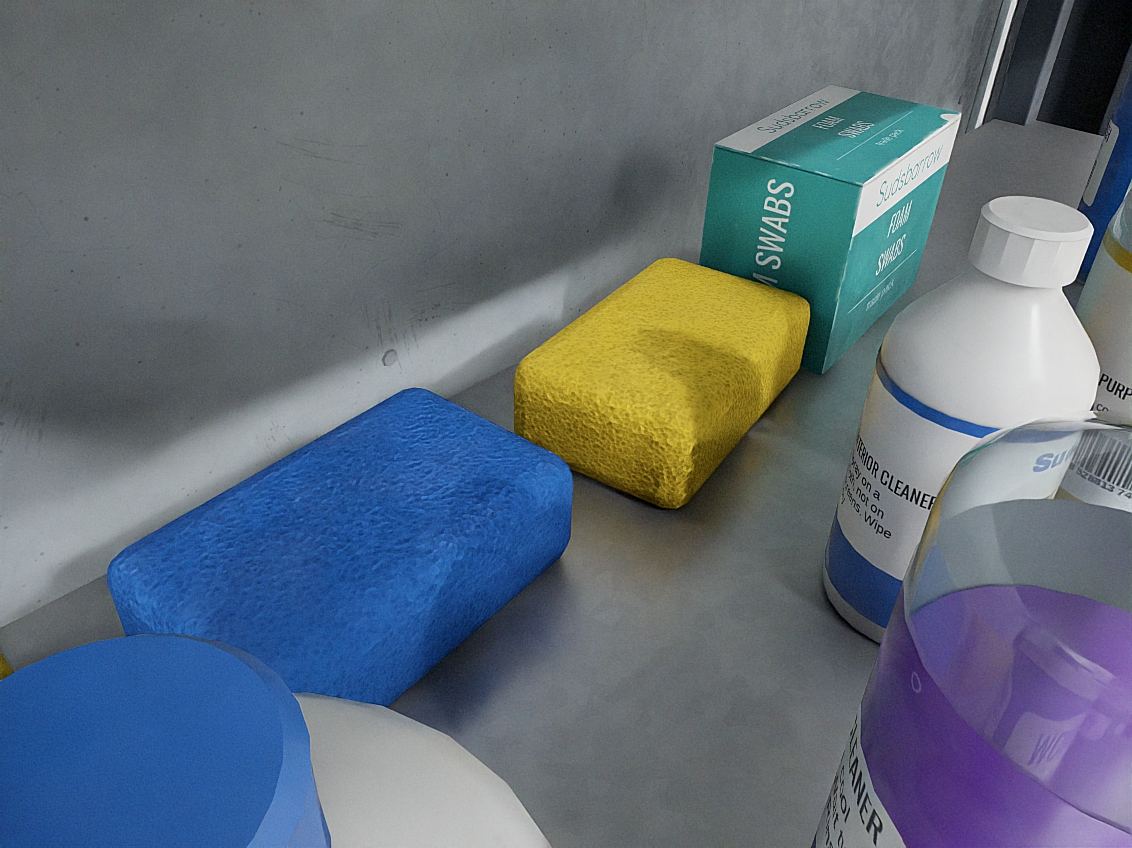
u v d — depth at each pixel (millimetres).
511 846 110
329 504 348
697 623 379
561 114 590
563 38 563
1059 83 1168
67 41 362
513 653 363
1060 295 304
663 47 638
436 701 343
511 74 544
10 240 377
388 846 102
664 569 405
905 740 184
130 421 453
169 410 466
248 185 447
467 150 543
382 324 551
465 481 363
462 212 561
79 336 416
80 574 468
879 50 882
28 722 78
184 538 330
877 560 353
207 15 398
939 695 171
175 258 435
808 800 315
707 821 307
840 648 371
